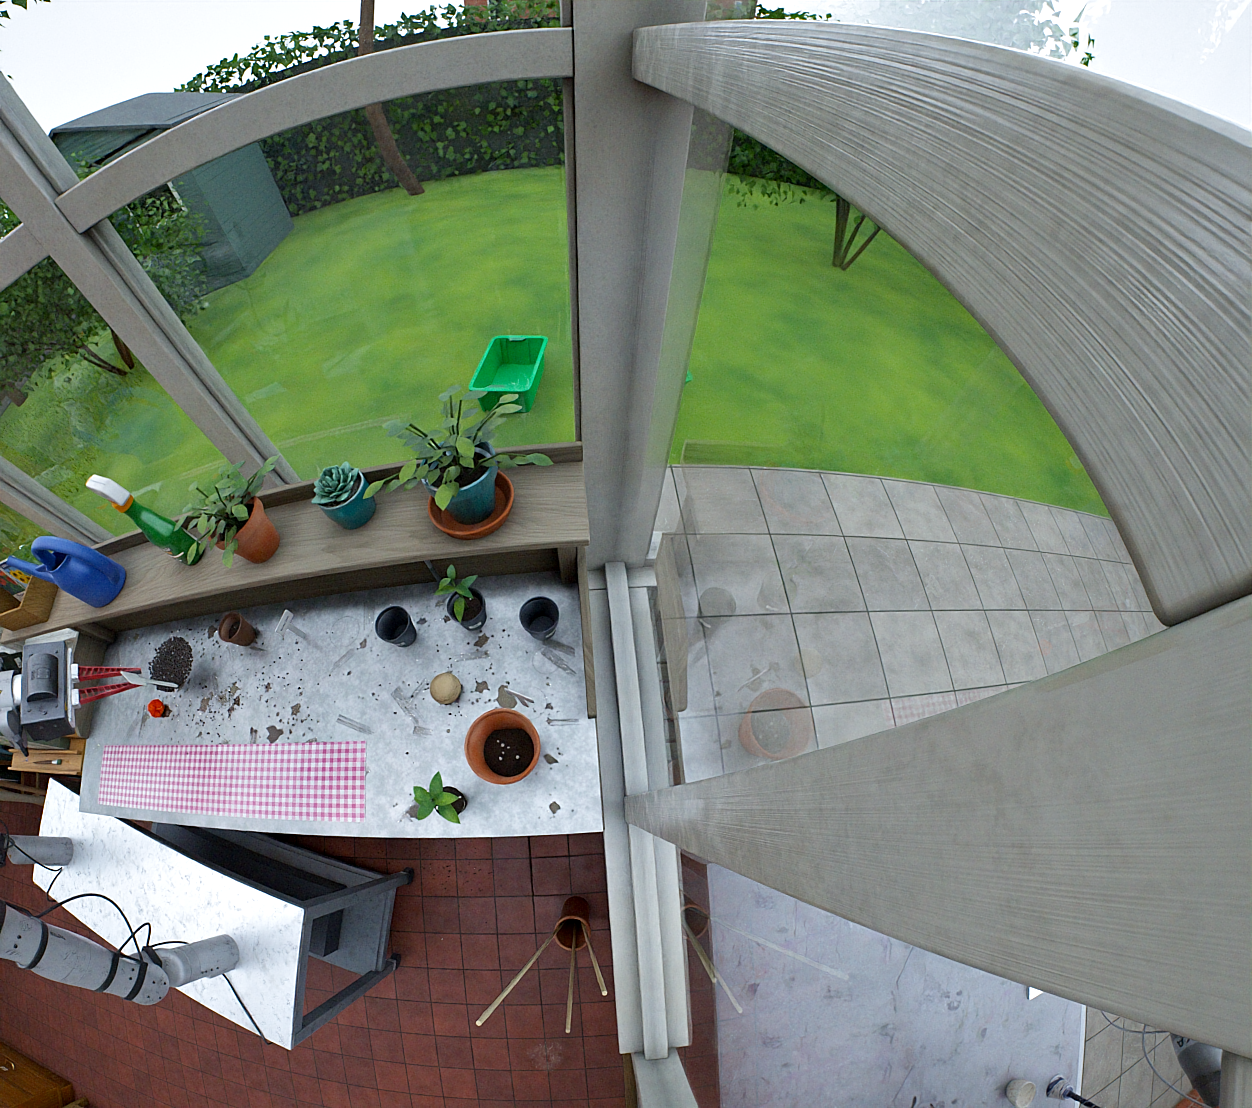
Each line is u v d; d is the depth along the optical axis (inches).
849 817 4.37
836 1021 30.94
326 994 55.73
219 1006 30.07
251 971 31.59
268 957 32.18
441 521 23.51
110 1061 45.77
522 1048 54.40
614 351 20.43
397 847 63.54
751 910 34.50
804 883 5.39
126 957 19.35
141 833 34.98
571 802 32.02
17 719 13.34
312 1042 52.83
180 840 50.66
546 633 33.31
